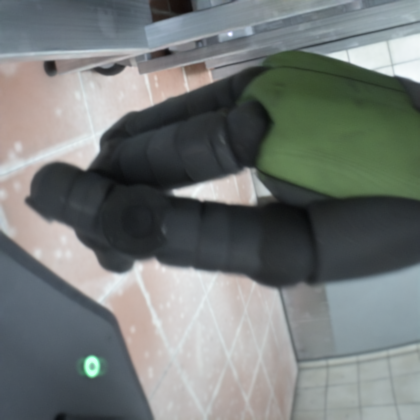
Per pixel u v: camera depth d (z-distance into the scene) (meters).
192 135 0.091
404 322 1.780
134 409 0.253
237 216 0.083
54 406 0.183
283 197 0.087
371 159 0.082
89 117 0.744
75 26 0.405
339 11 1.141
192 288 0.979
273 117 0.087
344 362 1.883
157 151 0.093
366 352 1.839
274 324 1.690
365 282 1.821
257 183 1.919
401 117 0.089
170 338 0.781
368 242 0.077
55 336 0.214
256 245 0.079
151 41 0.582
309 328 1.910
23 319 0.194
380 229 0.078
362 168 0.081
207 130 0.091
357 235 0.078
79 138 0.694
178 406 0.678
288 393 1.605
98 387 0.227
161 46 0.581
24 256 0.222
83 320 0.252
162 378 0.677
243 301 1.350
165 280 0.855
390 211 0.079
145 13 0.597
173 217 0.079
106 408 0.224
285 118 0.086
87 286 0.587
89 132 0.731
